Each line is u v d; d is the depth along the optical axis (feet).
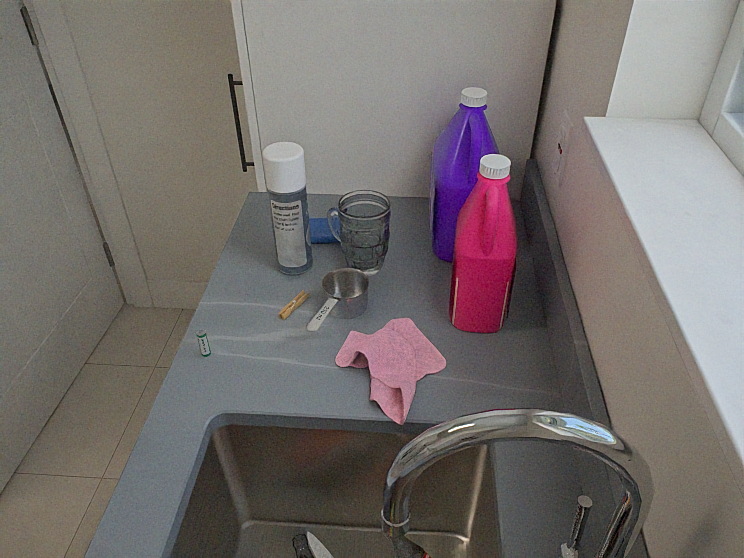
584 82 3.039
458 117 3.541
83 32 5.809
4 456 5.843
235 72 5.954
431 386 3.000
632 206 2.096
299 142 4.199
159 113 6.279
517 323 3.352
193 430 2.796
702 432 1.685
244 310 3.438
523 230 4.057
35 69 5.936
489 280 3.056
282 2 3.632
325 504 3.324
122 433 6.400
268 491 3.286
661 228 1.991
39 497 5.823
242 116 6.238
